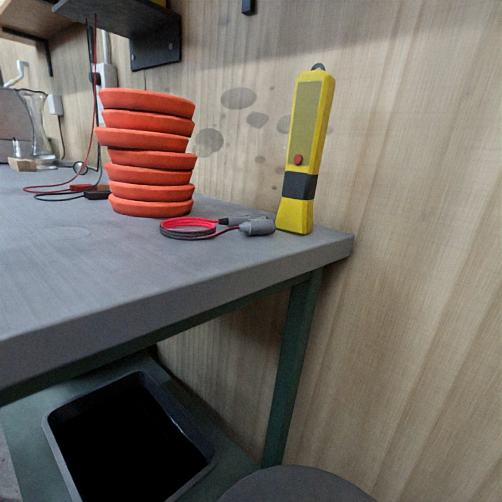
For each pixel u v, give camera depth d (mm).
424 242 436
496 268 383
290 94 535
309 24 482
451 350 444
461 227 400
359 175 481
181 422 888
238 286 320
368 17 420
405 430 526
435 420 484
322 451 686
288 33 511
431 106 393
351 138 476
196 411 975
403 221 450
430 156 406
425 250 438
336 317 575
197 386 1054
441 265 427
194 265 305
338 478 439
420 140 410
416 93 401
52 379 239
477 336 416
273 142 585
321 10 463
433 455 500
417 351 480
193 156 488
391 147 438
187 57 703
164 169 458
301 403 699
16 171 883
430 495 520
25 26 1158
